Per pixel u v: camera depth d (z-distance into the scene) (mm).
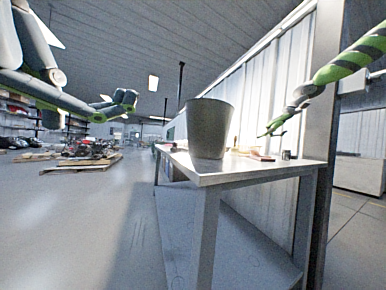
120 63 3573
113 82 4851
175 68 3688
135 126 12008
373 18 2015
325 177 496
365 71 431
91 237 740
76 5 2060
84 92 6129
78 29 2522
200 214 243
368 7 1862
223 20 2178
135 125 12003
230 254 553
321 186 504
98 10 2110
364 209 1283
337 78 291
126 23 2334
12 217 878
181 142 695
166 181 1830
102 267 573
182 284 427
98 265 581
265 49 840
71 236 740
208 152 392
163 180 1868
